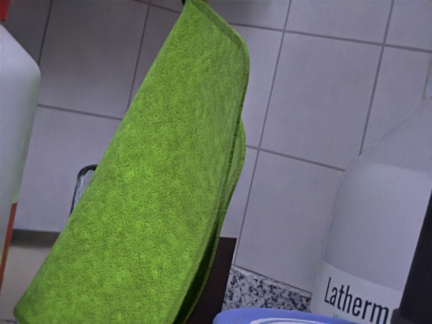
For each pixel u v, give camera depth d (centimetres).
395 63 77.5
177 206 54.0
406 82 76.6
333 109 81.2
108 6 83.5
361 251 53.0
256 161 86.4
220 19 51.9
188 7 54.3
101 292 55.2
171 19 89.2
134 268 54.7
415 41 76.4
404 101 76.6
